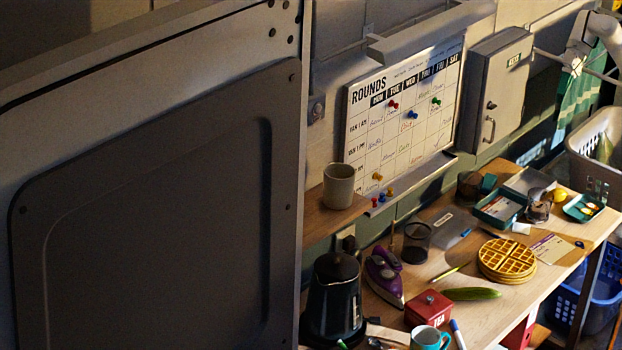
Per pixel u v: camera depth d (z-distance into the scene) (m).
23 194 1.378
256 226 1.908
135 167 1.552
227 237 1.845
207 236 1.794
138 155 1.547
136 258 1.656
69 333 1.587
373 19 2.367
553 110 3.526
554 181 3.084
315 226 2.297
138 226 1.628
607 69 3.833
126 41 1.445
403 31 2.373
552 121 3.236
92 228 1.539
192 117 1.617
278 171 1.877
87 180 1.476
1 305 1.438
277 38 1.734
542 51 3.060
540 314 3.637
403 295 2.572
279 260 2.004
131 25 1.485
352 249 2.435
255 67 1.717
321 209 2.360
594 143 3.691
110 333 1.674
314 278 2.346
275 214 1.926
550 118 3.525
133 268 1.659
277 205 1.919
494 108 2.866
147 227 1.648
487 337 2.456
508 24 2.953
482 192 3.047
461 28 2.486
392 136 2.630
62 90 1.380
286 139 1.857
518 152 3.404
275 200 1.907
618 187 3.120
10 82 1.307
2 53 1.553
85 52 1.396
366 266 2.637
